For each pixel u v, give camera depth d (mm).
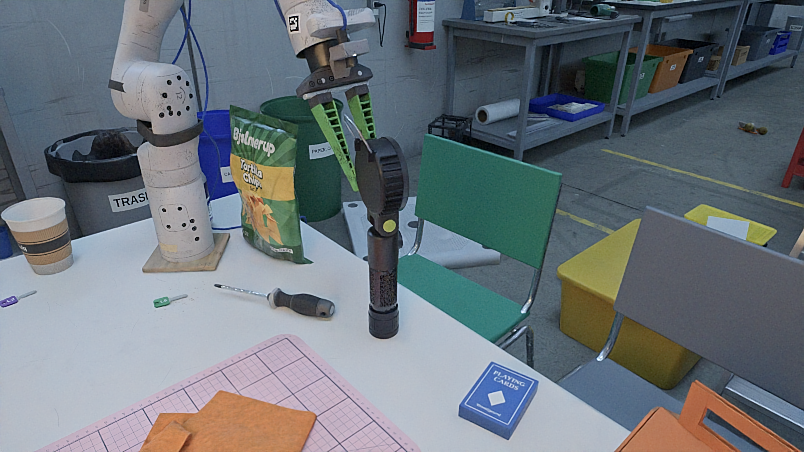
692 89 4536
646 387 1078
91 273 907
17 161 1672
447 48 3402
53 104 2076
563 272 1806
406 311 821
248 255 965
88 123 2182
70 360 717
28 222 841
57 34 2004
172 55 2305
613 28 3402
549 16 3489
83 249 978
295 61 2712
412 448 593
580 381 1091
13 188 2073
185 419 623
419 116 3455
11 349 735
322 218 2700
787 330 875
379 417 632
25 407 643
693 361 1731
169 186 854
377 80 3114
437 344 753
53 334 764
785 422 1343
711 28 6132
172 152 829
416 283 1404
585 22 3189
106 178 1910
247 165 895
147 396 661
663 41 4854
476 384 658
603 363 1139
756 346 915
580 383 1086
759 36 5545
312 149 2493
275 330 777
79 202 1982
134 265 931
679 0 3875
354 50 628
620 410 1023
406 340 760
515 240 1284
